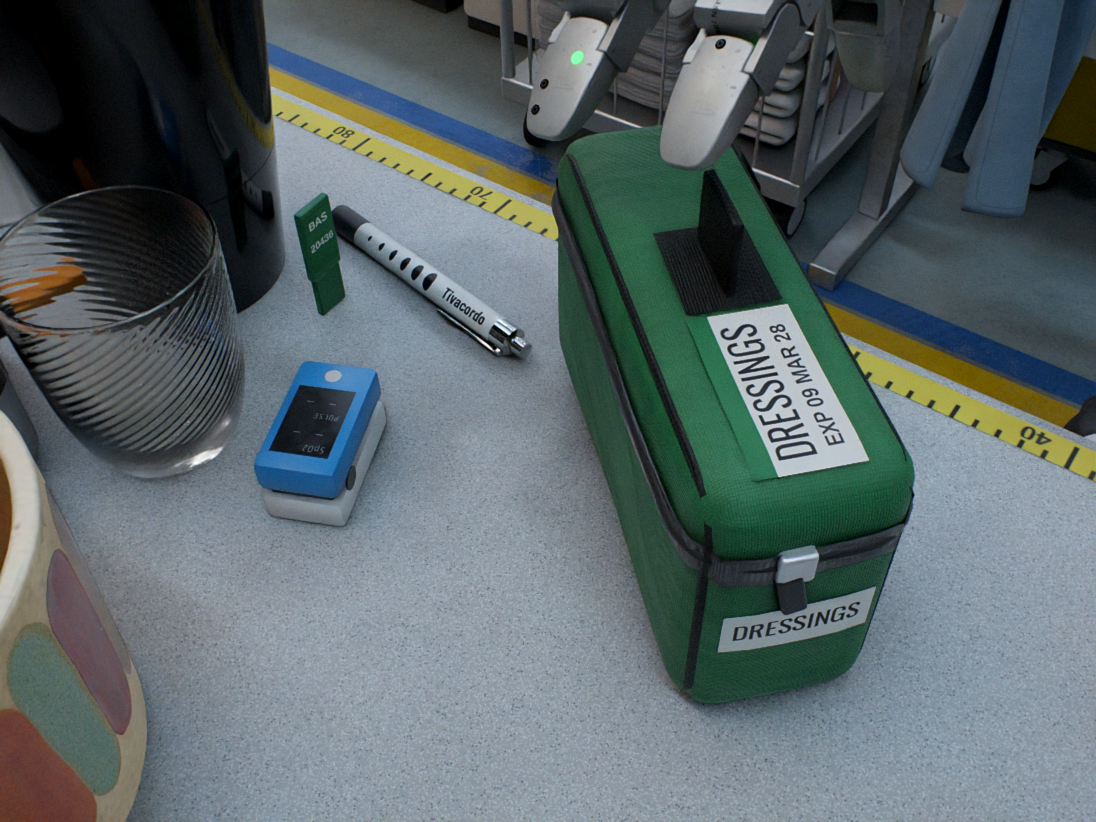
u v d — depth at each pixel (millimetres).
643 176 412
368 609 430
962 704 399
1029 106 1513
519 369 516
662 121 1953
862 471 322
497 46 2453
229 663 415
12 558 289
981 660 411
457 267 565
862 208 1965
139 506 465
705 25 354
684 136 348
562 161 436
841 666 385
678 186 407
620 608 428
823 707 400
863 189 1940
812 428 330
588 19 382
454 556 446
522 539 451
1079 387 1739
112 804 348
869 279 1917
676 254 380
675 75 1907
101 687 335
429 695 405
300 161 628
